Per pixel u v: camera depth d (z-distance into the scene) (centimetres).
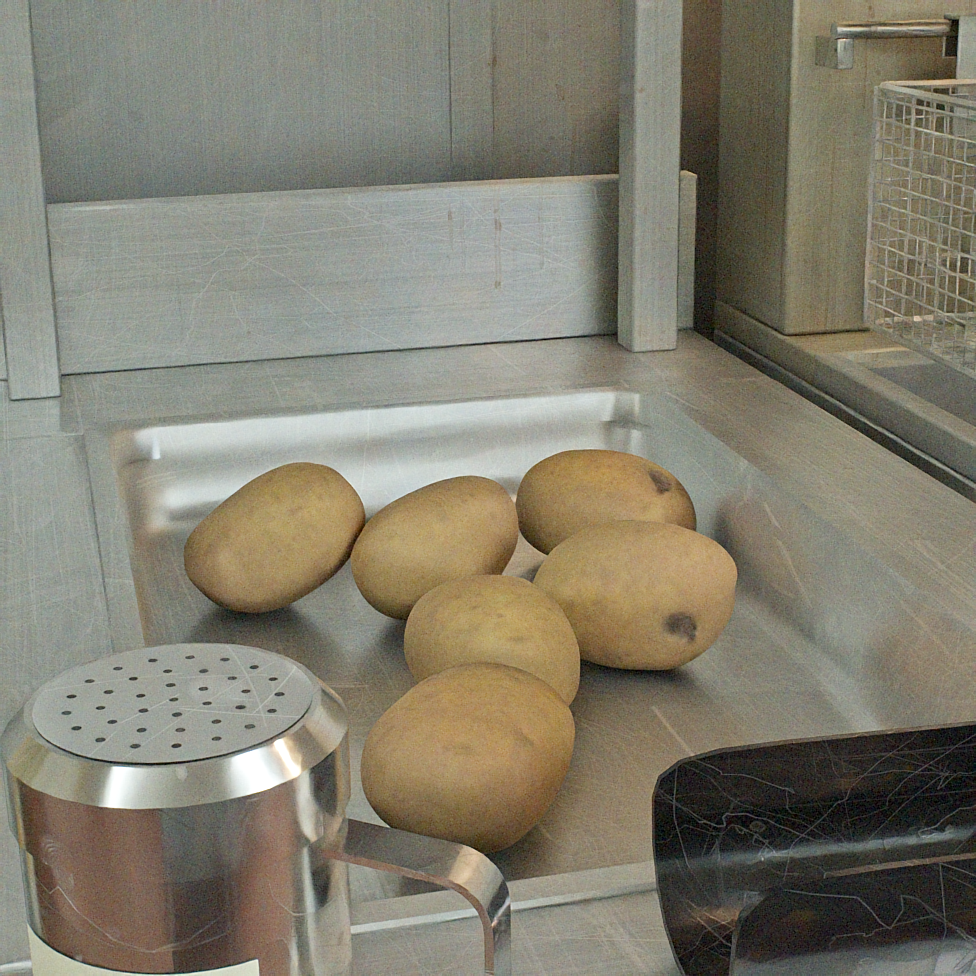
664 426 97.8
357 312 109.2
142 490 94.5
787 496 82.2
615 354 109.0
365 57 118.2
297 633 83.1
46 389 100.8
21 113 96.1
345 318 109.1
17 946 47.4
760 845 48.1
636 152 105.4
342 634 82.9
